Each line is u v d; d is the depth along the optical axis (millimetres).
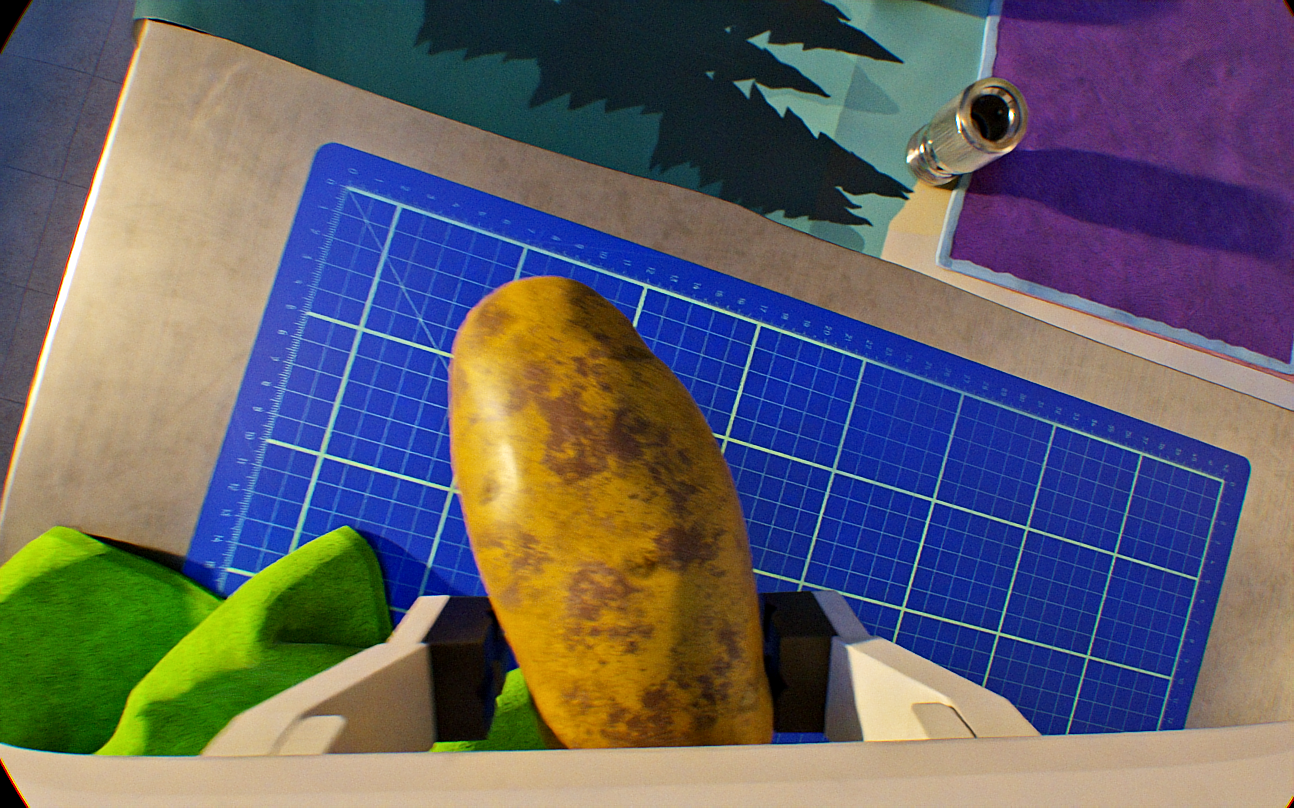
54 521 201
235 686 186
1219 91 268
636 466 87
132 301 204
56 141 976
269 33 205
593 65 227
